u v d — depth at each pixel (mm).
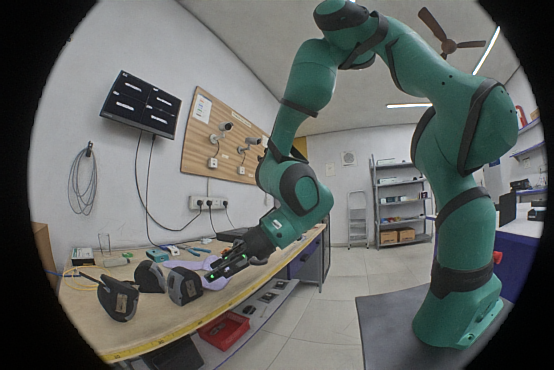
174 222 721
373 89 1905
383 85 1773
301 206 305
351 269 1895
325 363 459
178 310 193
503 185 972
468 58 622
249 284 369
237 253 300
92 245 253
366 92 2002
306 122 3055
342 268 1983
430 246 1875
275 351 599
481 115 66
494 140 59
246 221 1357
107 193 378
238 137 1335
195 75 873
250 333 656
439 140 153
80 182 244
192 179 882
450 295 93
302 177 300
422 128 200
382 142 3013
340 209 3210
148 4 277
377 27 161
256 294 1189
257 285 394
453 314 71
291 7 799
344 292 1331
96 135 315
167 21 500
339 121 2995
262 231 320
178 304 210
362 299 280
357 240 2971
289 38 1168
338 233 3151
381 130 3042
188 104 848
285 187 295
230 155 1223
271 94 2101
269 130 1954
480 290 55
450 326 62
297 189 297
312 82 275
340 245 3089
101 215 333
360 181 3120
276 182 308
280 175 303
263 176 366
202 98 941
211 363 336
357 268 1890
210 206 938
